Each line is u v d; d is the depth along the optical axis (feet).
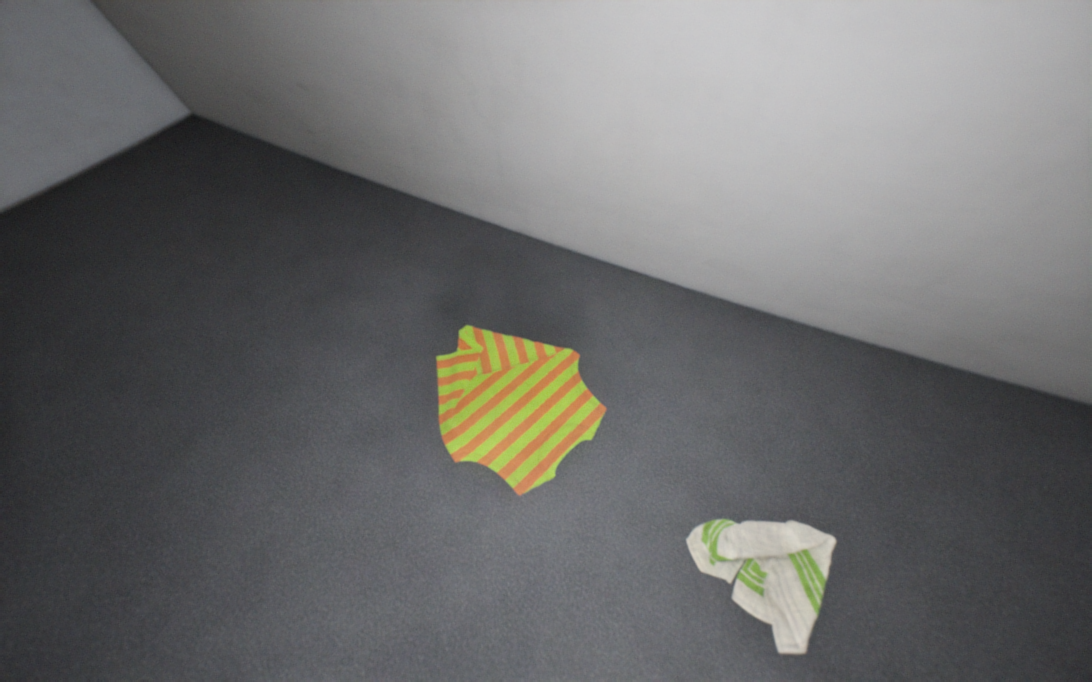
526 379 3.379
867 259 2.923
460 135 3.512
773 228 2.992
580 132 2.987
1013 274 2.682
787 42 2.140
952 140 2.233
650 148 2.860
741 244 3.215
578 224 3.781
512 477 2.966
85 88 4.438
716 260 3.451
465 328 3.633
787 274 3.284
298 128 4.466
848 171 2.504
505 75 2.887
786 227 2.946
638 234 3.568
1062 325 2.856
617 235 3.686
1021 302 2.813
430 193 4.375
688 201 3.083
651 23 2.293
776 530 2.760
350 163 4.569
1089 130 2.071
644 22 2.302
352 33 3.190
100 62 4.471
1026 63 1.956
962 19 1.908
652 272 3.905
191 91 4.800
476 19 2.679
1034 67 1.960
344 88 3.681
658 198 3.170
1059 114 2.053
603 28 2.405
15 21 4.032
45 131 4.318
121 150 4.772
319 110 4.072
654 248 3.628
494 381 3.369
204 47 4.099
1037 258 2.566
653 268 3.852
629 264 3.946
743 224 3.060
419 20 2.860
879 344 3.534
